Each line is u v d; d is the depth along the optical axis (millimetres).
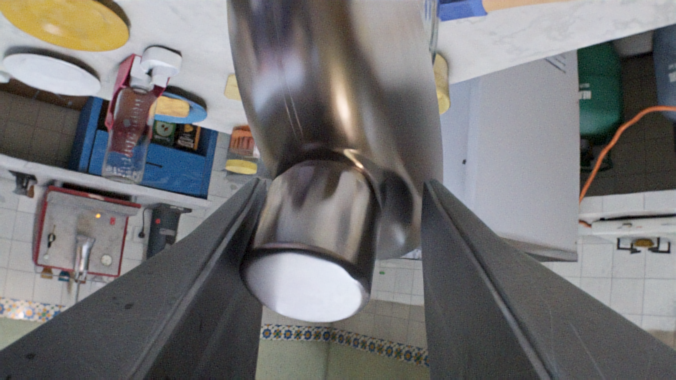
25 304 2175
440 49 645
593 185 2044
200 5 594
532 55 620
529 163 1169
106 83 908
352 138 77
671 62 1466
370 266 70
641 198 1399
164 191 2134
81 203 1970
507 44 603
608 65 1740
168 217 2405
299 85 73
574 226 1270
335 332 3288
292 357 3144
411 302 2797
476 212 1041
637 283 1791
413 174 93
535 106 1209
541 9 511
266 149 81
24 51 768
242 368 75
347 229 68
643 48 1860
